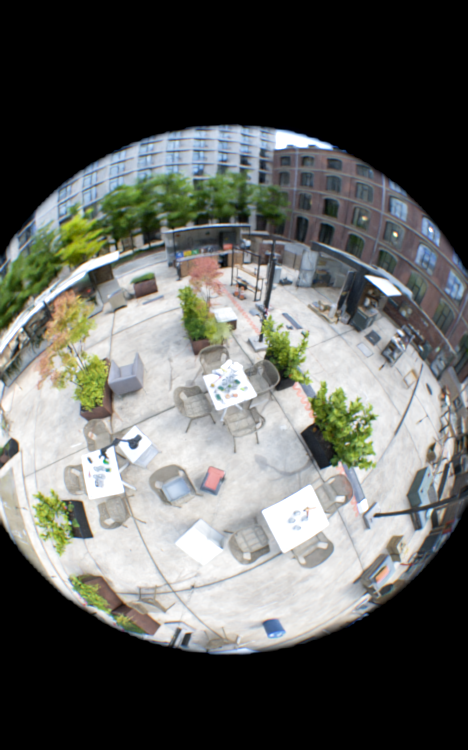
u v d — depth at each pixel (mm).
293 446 3227
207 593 1503
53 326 1755
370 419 1893
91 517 2104
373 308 4840
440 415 3388
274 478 2897
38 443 2703
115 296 5282
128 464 2891
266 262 8528
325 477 2848
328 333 5190
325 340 4968
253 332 4955
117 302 5532
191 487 2400
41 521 847
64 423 3194
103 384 3224
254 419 3028
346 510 2398
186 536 1650
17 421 2847
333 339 5037
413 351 5480
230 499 2690
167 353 4456
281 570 1823
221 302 5853
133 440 2559
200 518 2472
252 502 2660
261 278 5215
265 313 3802
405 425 3336
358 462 2052
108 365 3836
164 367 4201
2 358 2978
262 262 8425
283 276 7738
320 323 5472
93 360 3416
